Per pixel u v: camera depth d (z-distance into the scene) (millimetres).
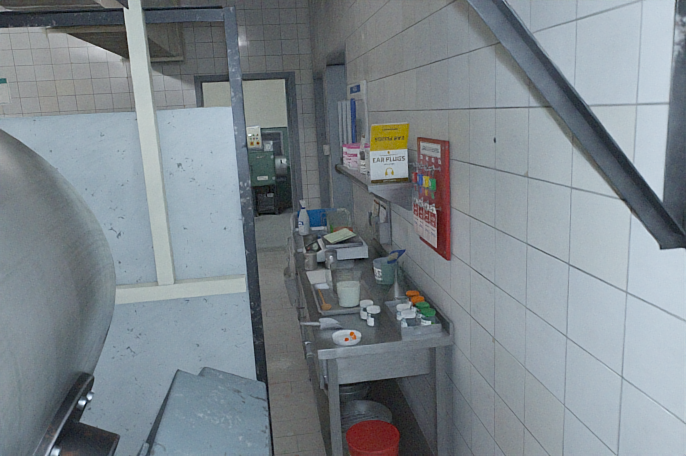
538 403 1432
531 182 1373
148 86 1659
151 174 1709
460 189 1881
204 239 1838
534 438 1474
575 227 1192
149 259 1825
